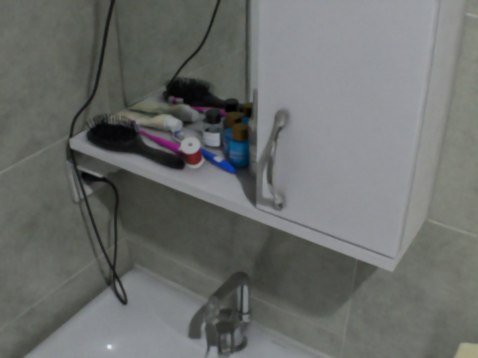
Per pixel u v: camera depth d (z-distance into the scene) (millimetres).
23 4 852
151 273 1261
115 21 981
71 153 981
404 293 878
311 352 1062
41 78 932
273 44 636
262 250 1023
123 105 1067
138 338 1133
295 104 656
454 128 712
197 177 841
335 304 978
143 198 1159
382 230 663
